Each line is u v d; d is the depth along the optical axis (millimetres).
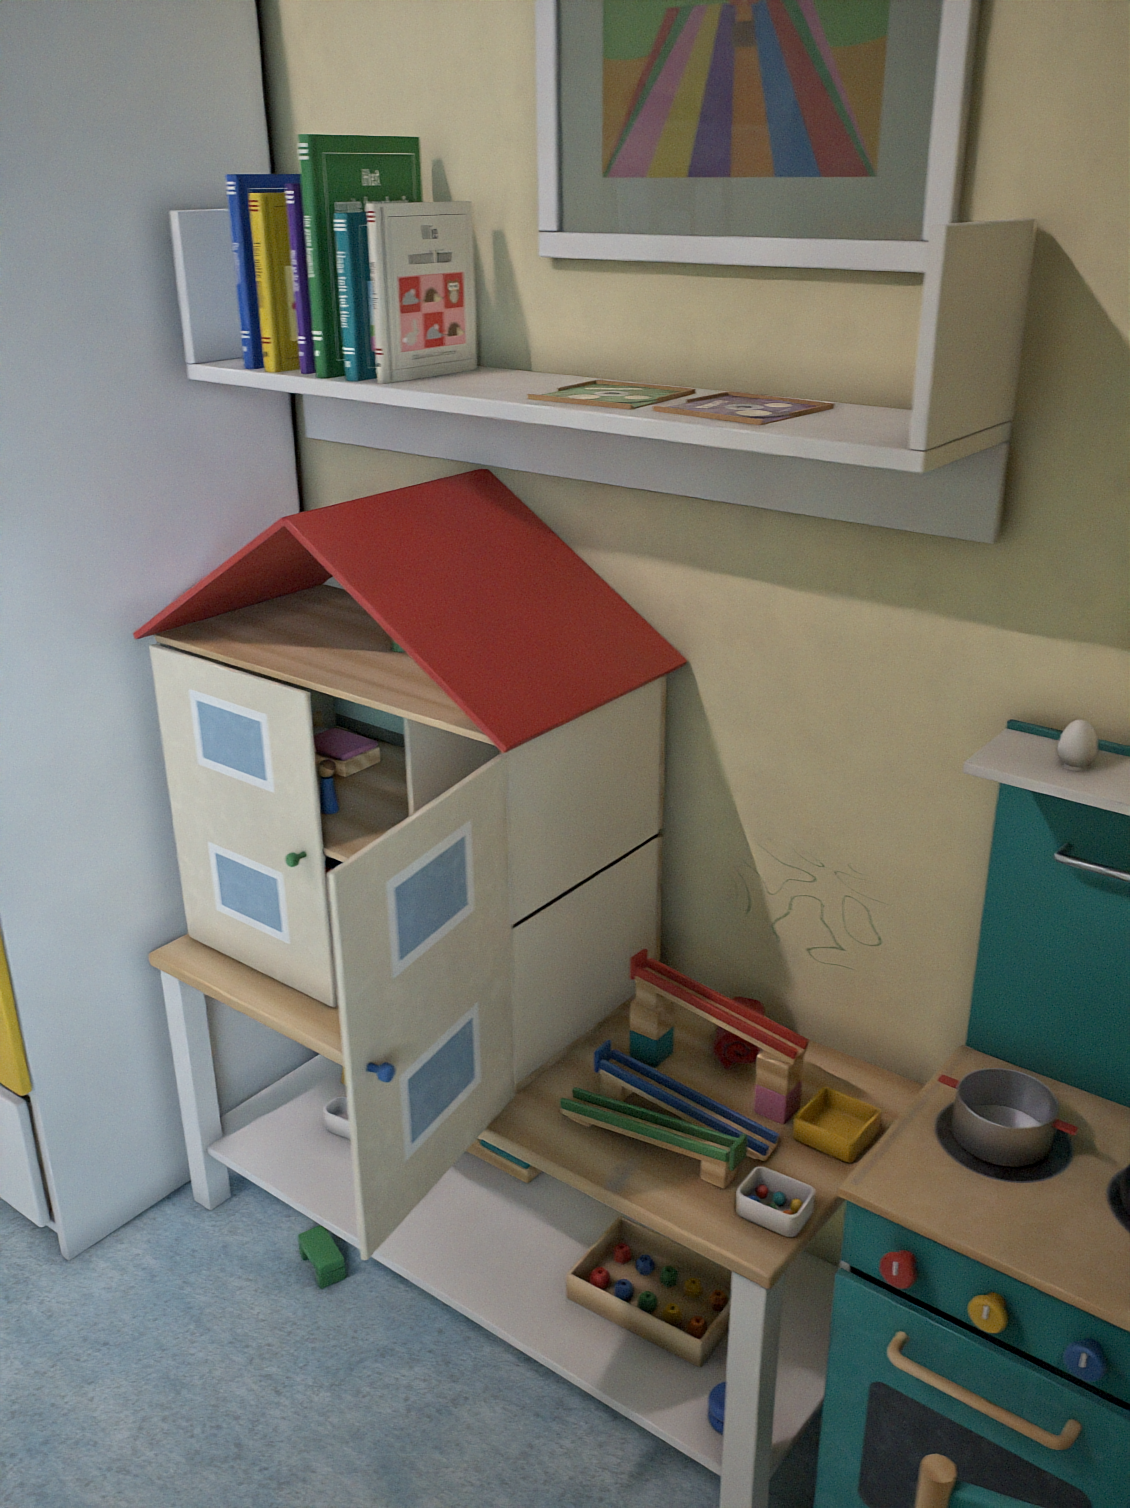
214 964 1866
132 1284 1914
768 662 1579
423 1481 1623
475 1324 1844
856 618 1490
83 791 1783
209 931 1889
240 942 1848
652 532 1622
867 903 1602
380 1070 1272
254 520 1902
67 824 1776
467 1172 1955
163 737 1804
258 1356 1796
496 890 1455
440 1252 1811
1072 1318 1226
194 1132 1999
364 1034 1270
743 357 1474
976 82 1240
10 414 1580
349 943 1220
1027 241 1225
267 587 1815
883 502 1398
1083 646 1345
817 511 1448
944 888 1531
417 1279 1770
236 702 1678
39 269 1566
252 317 1644
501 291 1645
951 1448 1349
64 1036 1853
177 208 1689
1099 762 1314
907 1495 1408
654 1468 1638
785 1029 1539
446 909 1366
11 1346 1813
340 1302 1881
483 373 1619
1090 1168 1359
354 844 1688
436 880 1338
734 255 1418
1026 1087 1421
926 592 1430
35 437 1611
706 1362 1641
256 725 1667
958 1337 1298
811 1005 1703
